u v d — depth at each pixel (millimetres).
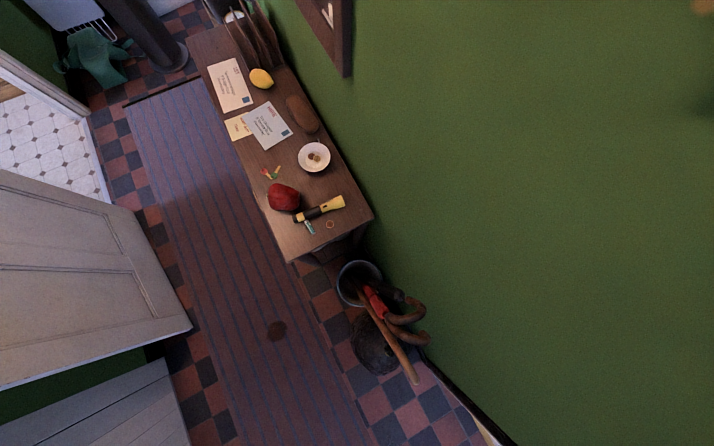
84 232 1139
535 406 412
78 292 943
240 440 1260
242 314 1410
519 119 202
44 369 706
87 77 1809
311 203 745
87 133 1691
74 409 889
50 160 1642
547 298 269
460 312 528
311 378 1333
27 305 775
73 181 1606
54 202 1089
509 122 212
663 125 130
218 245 1507
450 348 743
